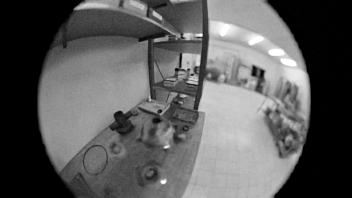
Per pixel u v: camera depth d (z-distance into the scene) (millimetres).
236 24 1327
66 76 110
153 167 220
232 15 963
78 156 141
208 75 4729
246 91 3551
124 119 346
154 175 198
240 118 1652
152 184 164
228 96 2865
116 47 304
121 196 100
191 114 508
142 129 326
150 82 659
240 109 2028
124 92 457
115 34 243
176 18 510
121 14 108
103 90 317
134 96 550
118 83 398
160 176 193
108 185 116
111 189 107
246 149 899
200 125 426
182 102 1117
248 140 1049
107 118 366
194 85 580
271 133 990
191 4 271
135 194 124
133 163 226
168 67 924
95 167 152
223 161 827
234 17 1011
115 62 337
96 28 114
